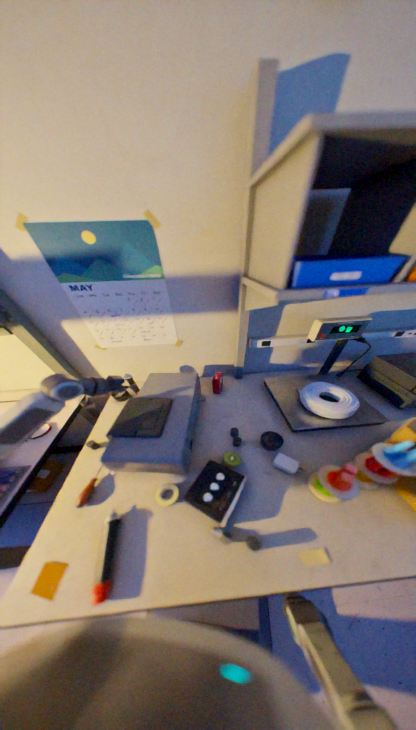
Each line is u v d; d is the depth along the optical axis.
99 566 0.346
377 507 0.423
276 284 0.353
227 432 0.614
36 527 1.049
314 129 0.200
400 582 0.825
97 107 0.329
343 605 0.779
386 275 0.337
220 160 0.388
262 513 0.423
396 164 0.303
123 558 0.370
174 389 0.617
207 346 0.767
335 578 0.336
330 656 0.318
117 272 0.531
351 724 0.232
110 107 0.330
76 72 0.304
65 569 0.360
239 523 0.409
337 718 0.268
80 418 1.108
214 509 0.404
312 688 0.636
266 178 0.336
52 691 0.100
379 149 0.251
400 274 0.340
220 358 0.826
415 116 0.198
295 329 0.738
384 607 0.770
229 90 0.327
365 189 0.382
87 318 0.628
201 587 0.334
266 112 0.317
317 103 0.345
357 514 0.414
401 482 0.434
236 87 0.326
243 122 0.354
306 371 0.892
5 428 0.348
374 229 0.375
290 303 0.650
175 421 0.500
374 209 0.370
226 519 0.388
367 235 0.391
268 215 0.348
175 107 0.336
